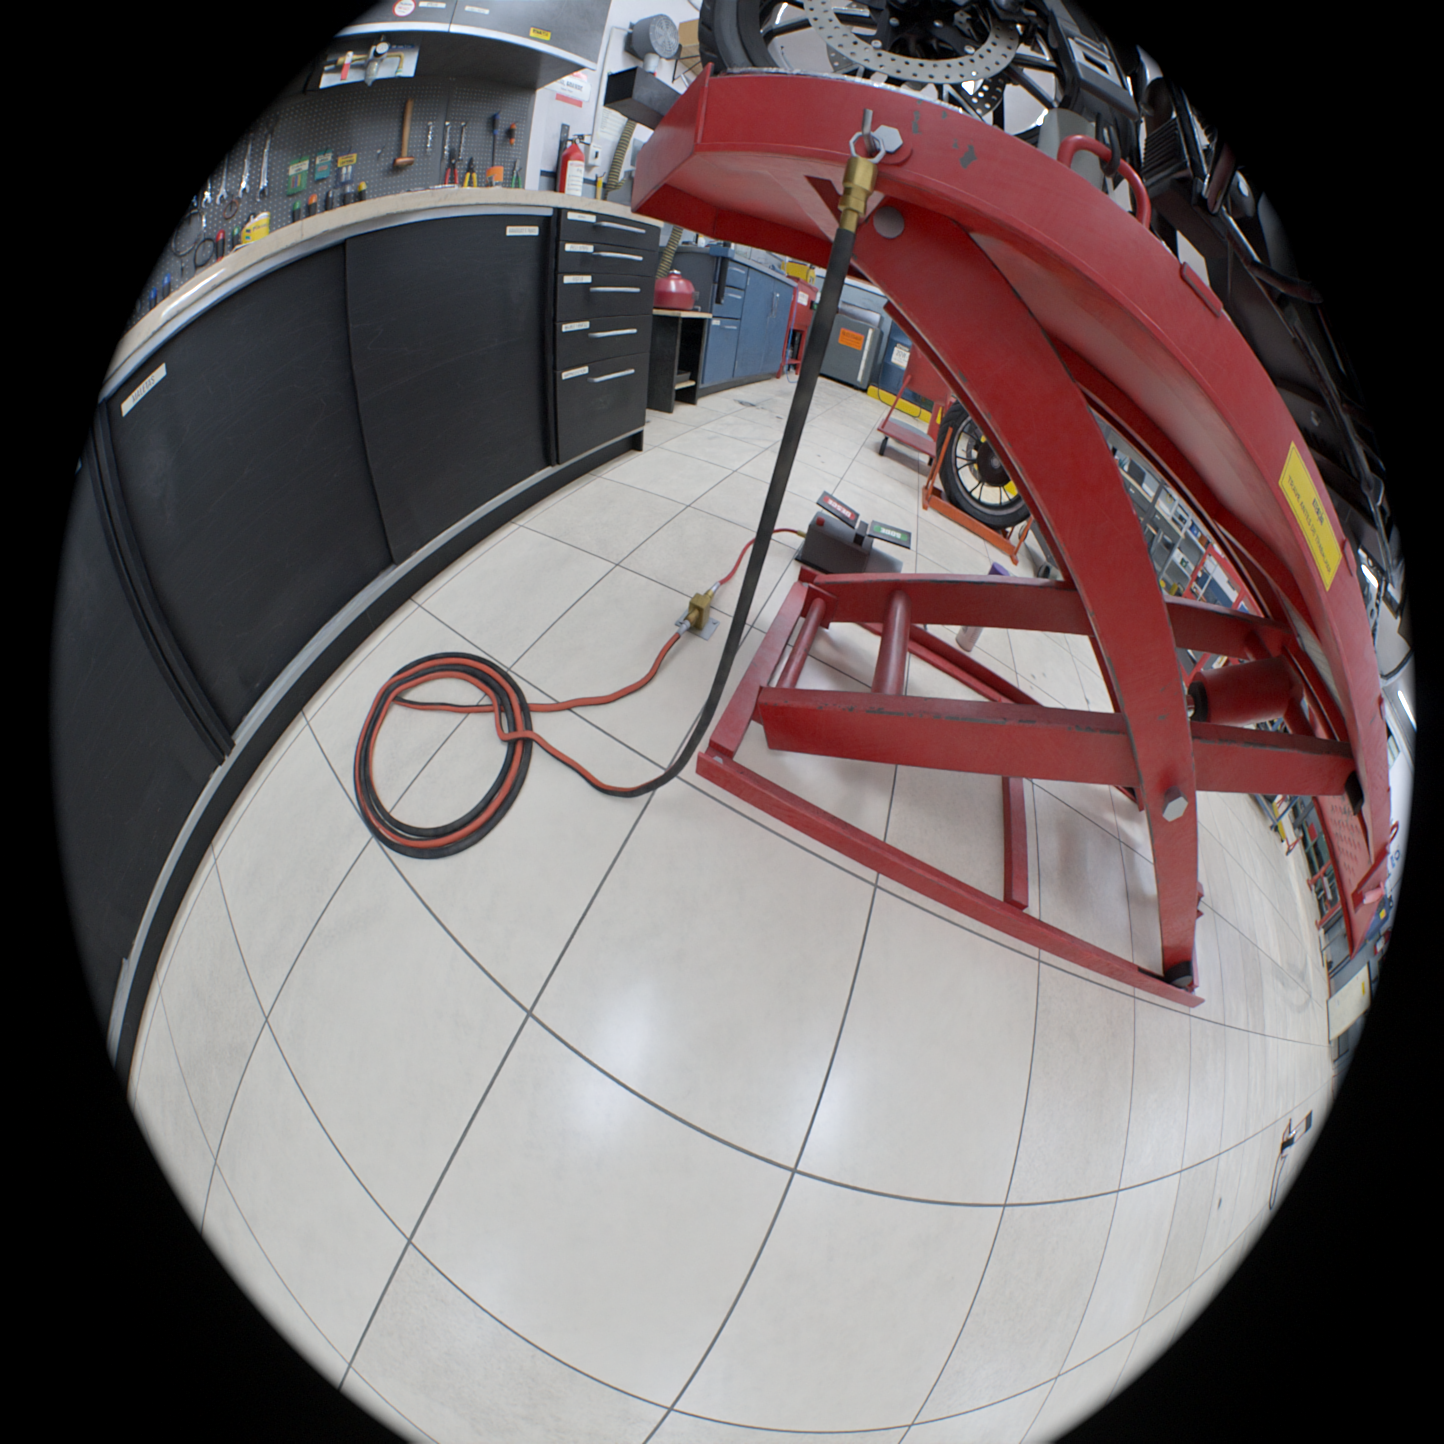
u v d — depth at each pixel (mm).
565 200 596
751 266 1965
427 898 476
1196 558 2958
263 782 454
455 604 855
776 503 300
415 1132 275
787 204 391
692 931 544
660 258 1738
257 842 385
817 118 121
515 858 552
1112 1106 348
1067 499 267
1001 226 127
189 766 243
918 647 1019
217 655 309
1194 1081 292
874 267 236
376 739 601
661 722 753
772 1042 466
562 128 772
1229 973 449
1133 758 391
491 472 916
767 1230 305
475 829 553
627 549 1081
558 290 773
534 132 694
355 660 695
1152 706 304
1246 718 310
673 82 919
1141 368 239
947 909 611
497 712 668
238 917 288
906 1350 151
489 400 795
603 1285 224
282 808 448
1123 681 317
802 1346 182
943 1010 505
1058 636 1340
